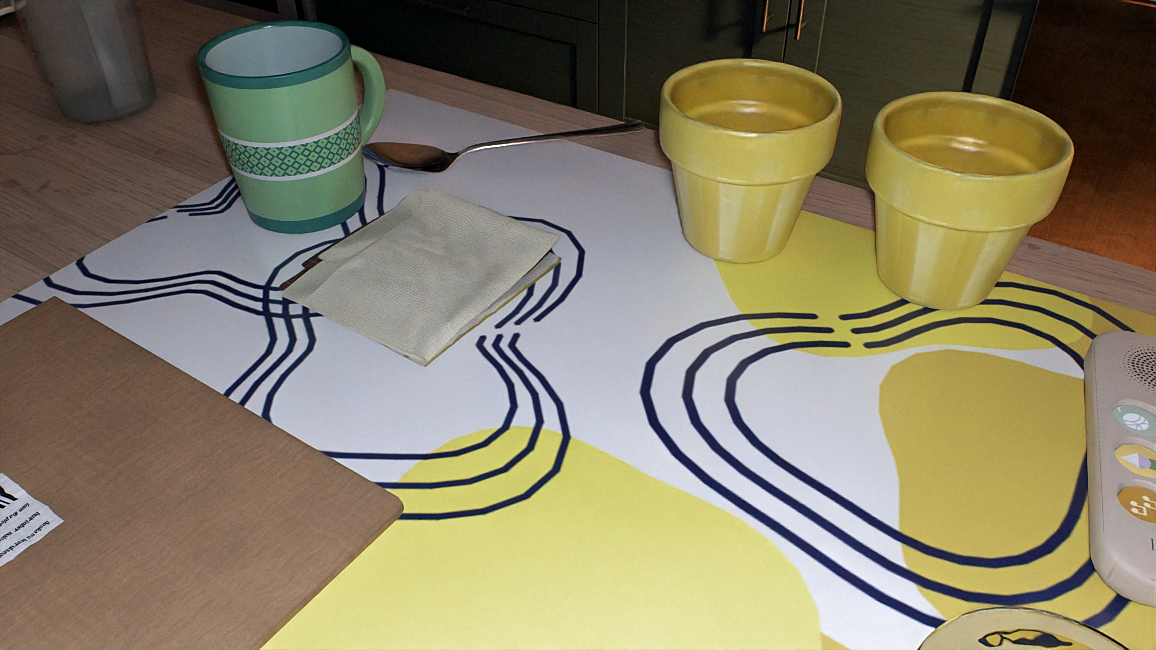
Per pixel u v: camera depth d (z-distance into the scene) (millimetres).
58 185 656
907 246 515
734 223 548
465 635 374
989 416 470
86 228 612
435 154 676
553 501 428
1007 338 517
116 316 537
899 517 420
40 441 453
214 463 442
